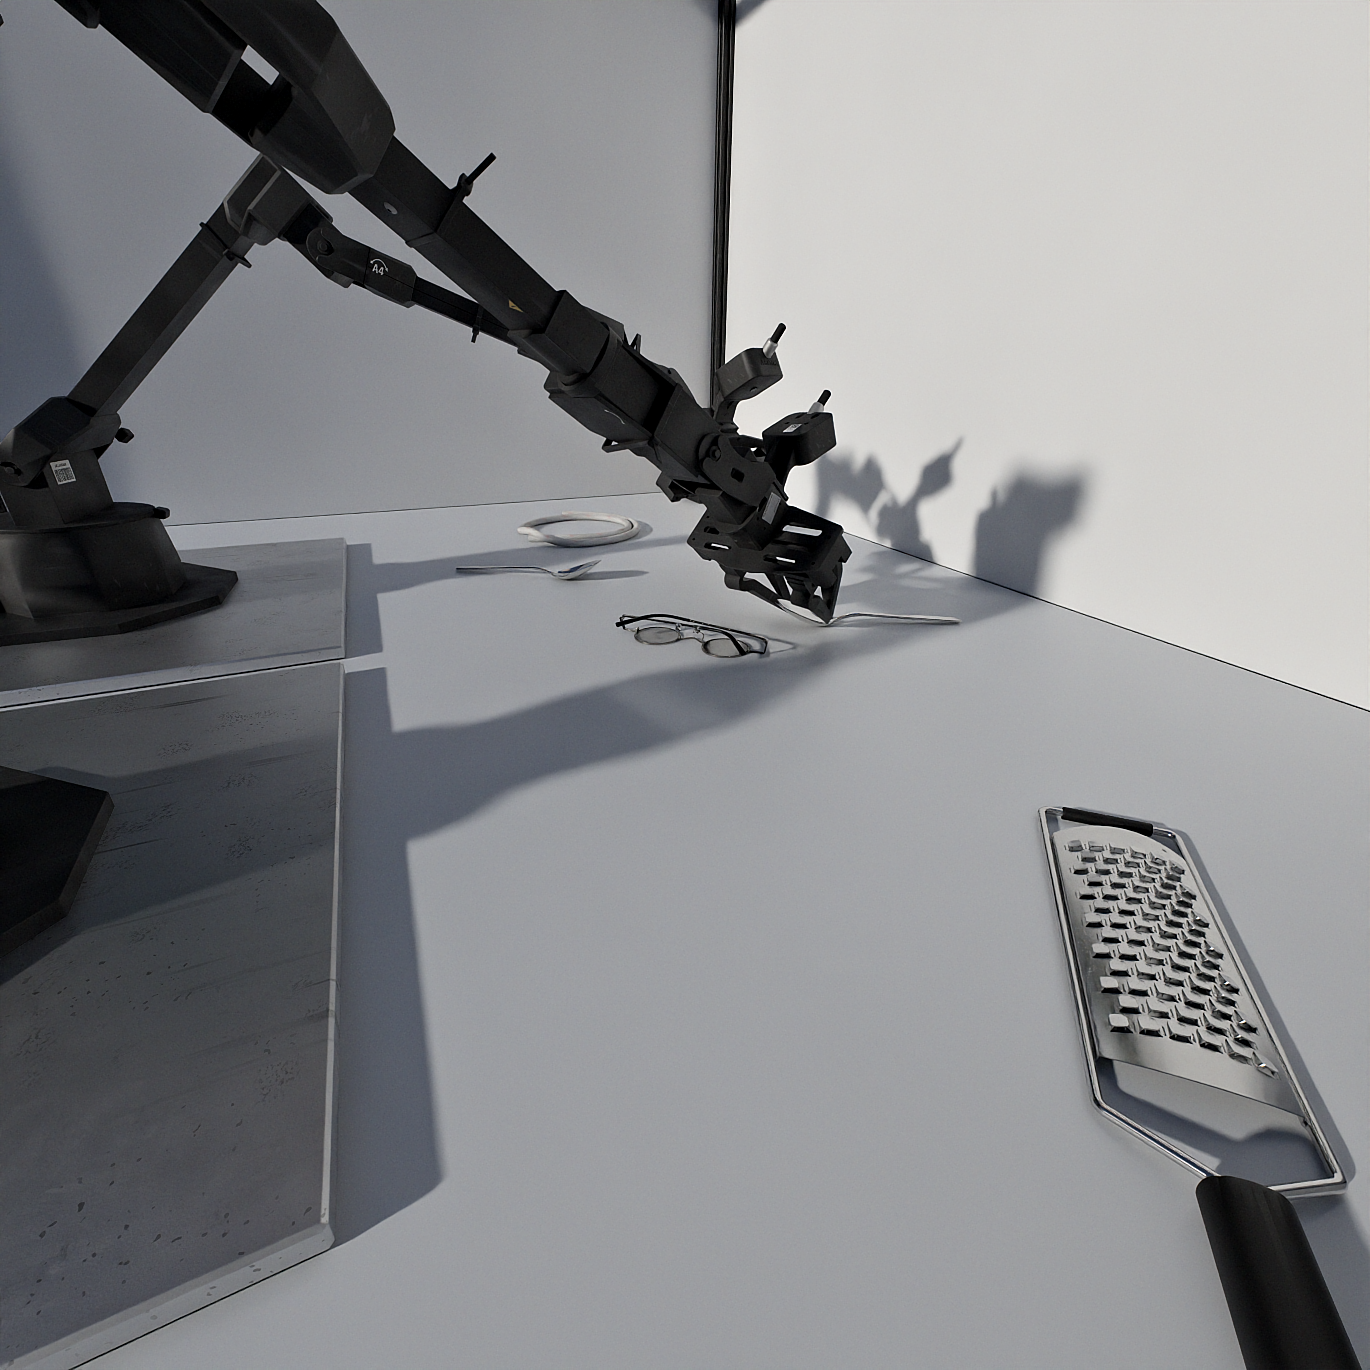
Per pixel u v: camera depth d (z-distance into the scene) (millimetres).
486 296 357
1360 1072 233
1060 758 415
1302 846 341
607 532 919
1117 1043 231
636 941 281
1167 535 574
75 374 868
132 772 373
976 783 389
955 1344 167
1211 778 396
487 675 518
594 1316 171
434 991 258
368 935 283
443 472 1093
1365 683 474
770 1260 182
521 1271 180
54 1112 206
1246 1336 162
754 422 1142
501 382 1076
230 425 953
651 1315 172
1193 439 544
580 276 1063
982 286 695
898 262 792
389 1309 173
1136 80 539
